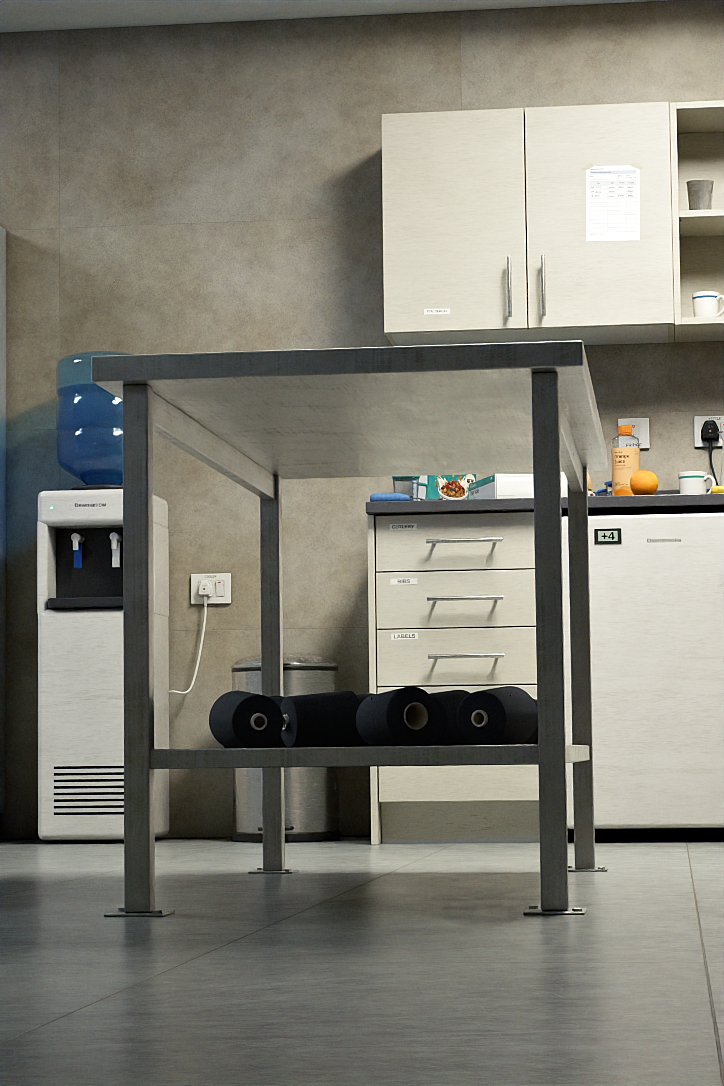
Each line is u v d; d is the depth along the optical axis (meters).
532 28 7.201
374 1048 2.023
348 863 5.395
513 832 6.501
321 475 5.082
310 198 7.239
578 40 7.181
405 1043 2.055
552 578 3.699
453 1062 1.926
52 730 6.822
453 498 6.920
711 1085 1.778
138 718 3.758
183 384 3.809
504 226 6.836
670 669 6.390
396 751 3.712
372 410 4.124
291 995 2.473
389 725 3.811
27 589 7.245
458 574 6.510
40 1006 2.396
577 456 4.705
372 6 7.180
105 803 6.787
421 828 6.531
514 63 7.199
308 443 4.554
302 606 7.142
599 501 6.440
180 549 7.200
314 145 7.251
